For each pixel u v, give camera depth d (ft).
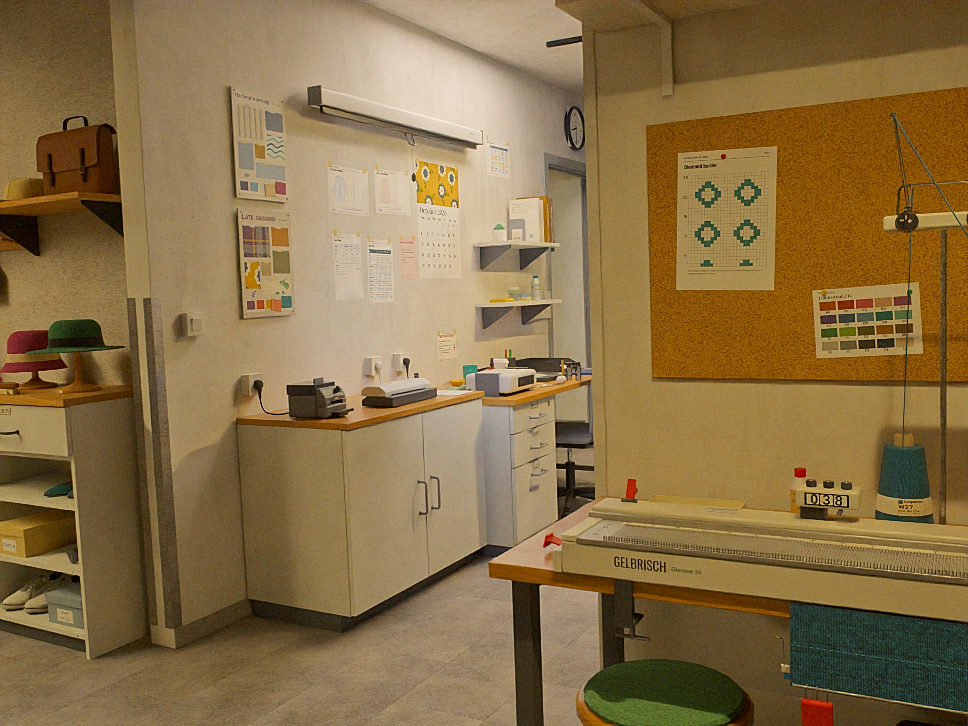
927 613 4.180
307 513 10.889
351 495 10.604
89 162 10.476
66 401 9.938
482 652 10.086
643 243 6.655
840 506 4.827
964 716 5.870
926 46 5.642
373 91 13.859
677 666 5.683
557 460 21.198
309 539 10.910
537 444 14.036
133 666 10.022
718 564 4.646
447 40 15.760
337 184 13.098
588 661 9.732
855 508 4.792
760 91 6.157
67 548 11.173
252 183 11.515
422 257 15.096
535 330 18.927
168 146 10.371
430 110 15.291
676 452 6.672
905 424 5.897
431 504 12.146
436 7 14.019
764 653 6.481
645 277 6.670
